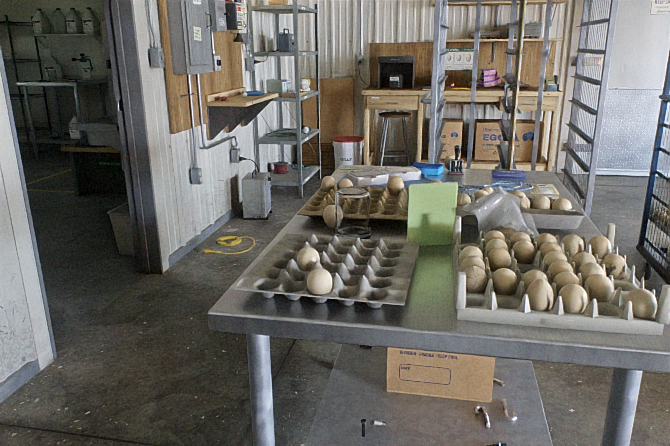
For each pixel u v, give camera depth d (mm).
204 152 3817
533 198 1451
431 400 1661
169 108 3267
